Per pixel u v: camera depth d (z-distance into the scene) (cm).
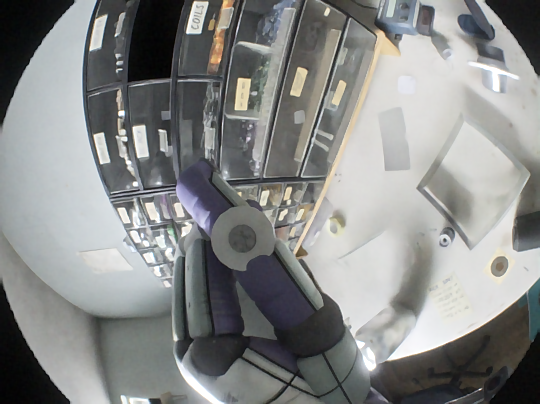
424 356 60.0
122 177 20.9
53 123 14.2
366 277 38.1
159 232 30.6
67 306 46.0
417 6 8.7
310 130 26.7
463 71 10.6
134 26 6.4
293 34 14.4
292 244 51.7
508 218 9.2
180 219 27.3
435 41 11.2
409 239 27.6
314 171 36.1
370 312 36.4
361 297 39.5
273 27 15.6
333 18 15.3
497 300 8.5
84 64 5.3
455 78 12.7
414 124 23.4
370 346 20.0
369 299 37.0
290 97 30.3
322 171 36.5
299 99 27.8
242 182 27.6
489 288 10.9
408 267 27.7
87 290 57.4
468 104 12.6
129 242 28.1
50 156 18.1
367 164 35.4
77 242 40.1
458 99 14.0
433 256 22.7
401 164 27.8
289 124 32.2
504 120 7.2
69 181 27.7
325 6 12.4
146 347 91.1
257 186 29.9
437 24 9.1
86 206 36.6
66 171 25.4
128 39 7.1
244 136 30.6
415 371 61.0
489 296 10.4
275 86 20.2
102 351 59.9
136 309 96.2
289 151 31.9
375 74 27.3
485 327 27.3
